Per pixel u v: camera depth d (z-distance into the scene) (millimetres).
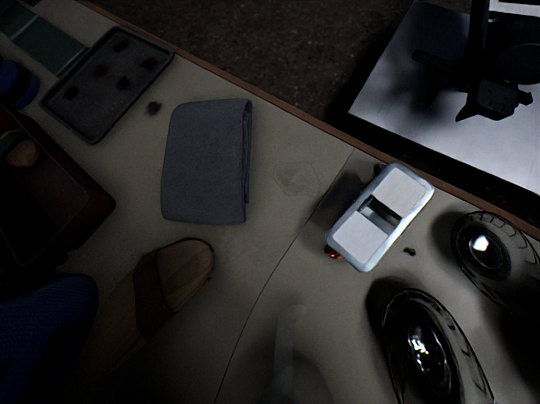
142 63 960
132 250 687
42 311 580
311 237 646
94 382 613
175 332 609
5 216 693
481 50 466
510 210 1276
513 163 683
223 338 592
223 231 679
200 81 897
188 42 2040
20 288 641
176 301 590
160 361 600
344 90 1692
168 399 583
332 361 558
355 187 687
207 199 671
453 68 532
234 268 637
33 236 683
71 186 785
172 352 600
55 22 1127
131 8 2294
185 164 720
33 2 1200
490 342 545
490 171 683
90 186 720
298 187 706
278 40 1933
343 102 1658
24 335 553
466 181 1363
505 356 541
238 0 2164
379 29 1856
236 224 684
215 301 615
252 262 638
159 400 586
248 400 563
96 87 940
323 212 670
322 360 560
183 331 607
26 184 807
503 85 447
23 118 851
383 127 778
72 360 620
